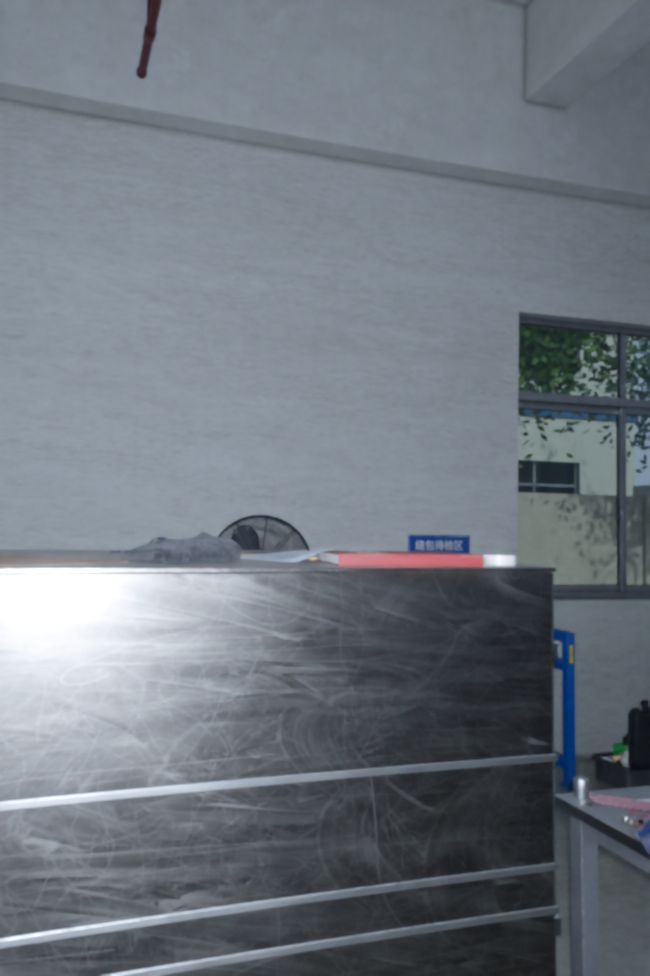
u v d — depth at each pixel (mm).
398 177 5099
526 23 5211
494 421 5242
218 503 4653
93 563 1339
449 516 5112
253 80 4638
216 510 4647
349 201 4988
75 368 4437
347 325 4949
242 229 4767
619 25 4438
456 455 5146
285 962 1266
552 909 1413
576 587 5560
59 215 4447
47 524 4358
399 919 1328
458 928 1360
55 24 4311
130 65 4424
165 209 4630
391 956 1321
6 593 1162
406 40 4953
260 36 4662
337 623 1316
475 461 5187
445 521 5102
